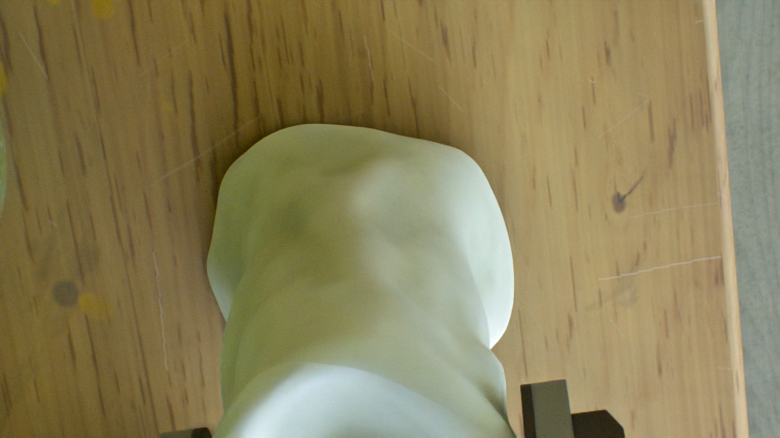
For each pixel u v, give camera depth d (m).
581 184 0.341
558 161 0.340
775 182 1.157
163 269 0.346
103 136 0.337
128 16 0.330
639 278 0.348
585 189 0.342
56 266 0.345
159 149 0.338
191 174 0.340
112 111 0.336
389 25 0.331
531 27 0.332
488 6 0.330
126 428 0.356
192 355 0.352
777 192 1.159
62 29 0.331
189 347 0.351
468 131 0.338
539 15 0.331
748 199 1.161
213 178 0.340
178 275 0.346
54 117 0.336
